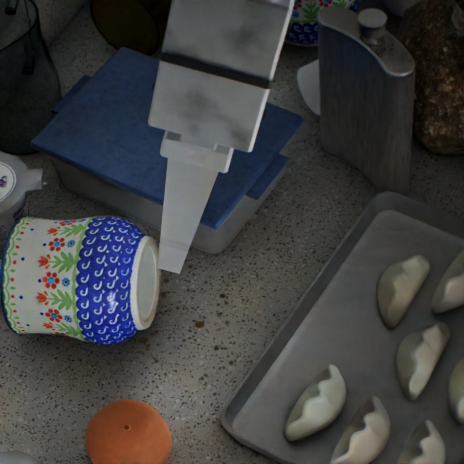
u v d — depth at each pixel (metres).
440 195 0.999
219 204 0.943
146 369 0.941
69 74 1.129
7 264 0.904
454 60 0.982
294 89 1.084
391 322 0.923
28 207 1.045
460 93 0.973
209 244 0.999
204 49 0.550
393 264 0.942
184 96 0.575
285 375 0.920
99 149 0.989
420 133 0.998
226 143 0.592
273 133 0.976
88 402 0.931
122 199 1.037
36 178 0.964
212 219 0.936
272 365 0.921
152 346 0.952
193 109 0.580
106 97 1.021
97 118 1.009
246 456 0.890
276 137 0.974
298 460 0.880
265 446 0.868
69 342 0.963
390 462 0.869
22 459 0.862
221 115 0.579
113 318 0.894
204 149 0.599
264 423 0.900
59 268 0.893
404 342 0.900
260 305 0.961
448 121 0.982
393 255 0.968
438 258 0.961
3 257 0.905
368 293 0.951
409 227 0.981
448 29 0.987
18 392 0.944
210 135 0.590
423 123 0.992
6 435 0.924
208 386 0.926
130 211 1.028
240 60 0.551
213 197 0.947
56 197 1.047
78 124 1.008
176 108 0.582
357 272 0.963
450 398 0.876
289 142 1.050
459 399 0.867
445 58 0.981
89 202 1.039
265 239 0.995
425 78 0.991
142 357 0.947
